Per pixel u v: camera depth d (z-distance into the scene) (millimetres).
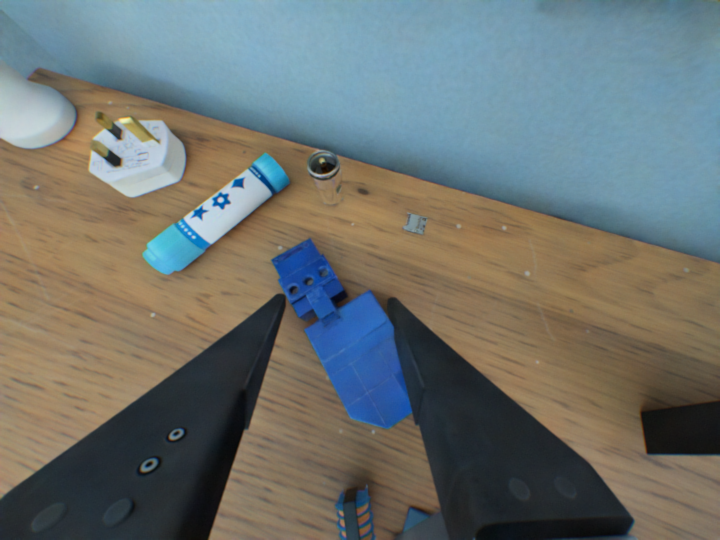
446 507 80
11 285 192
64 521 58
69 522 58
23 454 160
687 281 178
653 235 221
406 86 178
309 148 220
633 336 169
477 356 168
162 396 88
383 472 152
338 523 134
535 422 91
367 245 193
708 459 149
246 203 187
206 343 176
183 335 178
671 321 171
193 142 225
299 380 167
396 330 146
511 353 168
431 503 147
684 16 112
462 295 180
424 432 100
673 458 150
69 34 248
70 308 186
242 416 96
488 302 178
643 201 195
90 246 199
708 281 178
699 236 206
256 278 188
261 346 117
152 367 172
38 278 193
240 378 98
